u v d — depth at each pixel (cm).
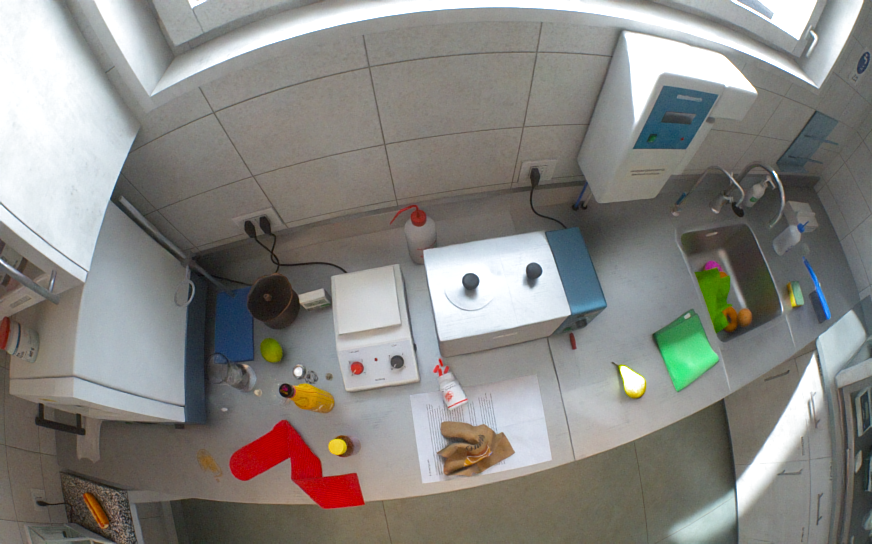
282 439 76.4
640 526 132.5
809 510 63.6
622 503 139.2
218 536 134.7
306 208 85.3
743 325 94.6
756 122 70.2
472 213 97.9
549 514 140.9
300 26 44.7
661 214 98.2
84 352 40.1
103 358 45.2
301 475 72.9
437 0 45.8
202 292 88.5
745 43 49.9
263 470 73.1
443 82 59.0
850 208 81.0
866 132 54.6
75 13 19.0
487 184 90.2
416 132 69.9
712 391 75.8
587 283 72.3
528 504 143.9
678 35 47.3
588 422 76.2
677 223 96.8
